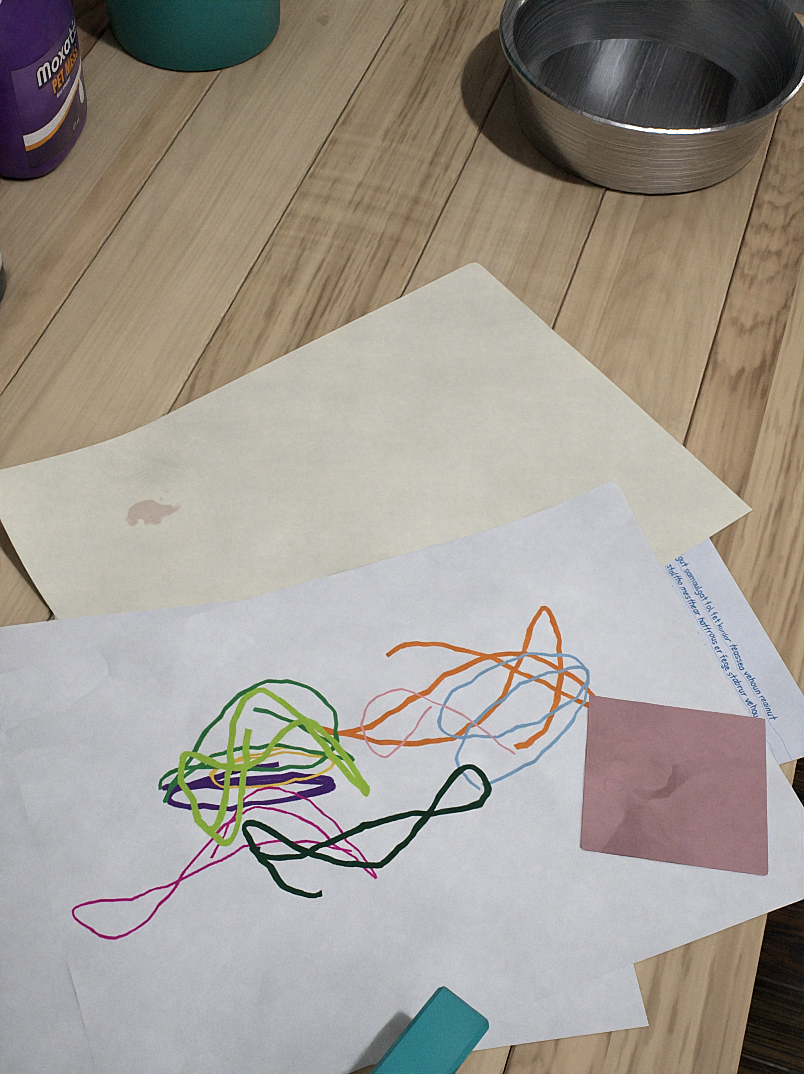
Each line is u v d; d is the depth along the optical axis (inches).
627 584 26.85
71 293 30.93
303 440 28.66
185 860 23.30
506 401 29.46
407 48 36.49
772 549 27.55
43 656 25.50
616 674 25.70
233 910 22.84
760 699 25.55
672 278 31.87
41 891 22.95
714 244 32.58
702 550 27.45
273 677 25.37
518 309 31.08
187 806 23.86
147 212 32.53
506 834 23.79
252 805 23.91
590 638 26.11
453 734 24.84
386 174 33.59
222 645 25.70
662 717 25.20
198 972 22.24
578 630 26.19
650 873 23.52
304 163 33.72
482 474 28.30
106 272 31.34
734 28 35.53
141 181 33.14
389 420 29.08
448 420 29.11
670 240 32.60
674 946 22.81
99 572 26.59
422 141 34.35
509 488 28.12
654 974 22.56
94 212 32.46
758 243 32.65
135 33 35.12
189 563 26.76
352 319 30.77
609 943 22.78
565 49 36.44
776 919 60.84
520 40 34.62
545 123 33.11
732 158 33.10
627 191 33.40
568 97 35.29
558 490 28.15
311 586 26.52
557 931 22.86
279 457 28.37
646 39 36.79
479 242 32.34
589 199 33.33
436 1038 20.15
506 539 27.37
